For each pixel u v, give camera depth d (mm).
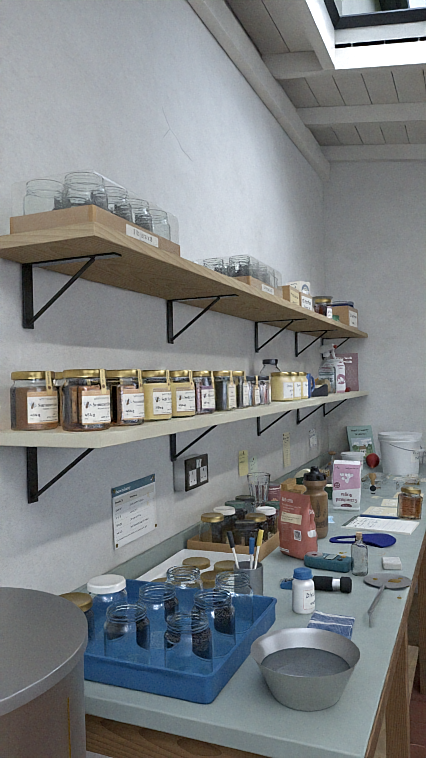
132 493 1423
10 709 506
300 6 1922
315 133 3209
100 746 921
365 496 2369
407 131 3034
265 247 2425
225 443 1981
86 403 934
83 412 933
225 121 2045
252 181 2293
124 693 911
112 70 1389
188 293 1501
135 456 1447
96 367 1304
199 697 872
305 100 2809
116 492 1359
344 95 2707
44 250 982
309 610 1199
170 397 1165
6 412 1046
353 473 2081
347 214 3386
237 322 2109
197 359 1791
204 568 1490
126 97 1445
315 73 2360
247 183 2240
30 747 529
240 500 1865
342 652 927
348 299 3389
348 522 1917
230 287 1421
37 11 1146
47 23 1173
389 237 3296
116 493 1359
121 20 1433
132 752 899
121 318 1402
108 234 926
